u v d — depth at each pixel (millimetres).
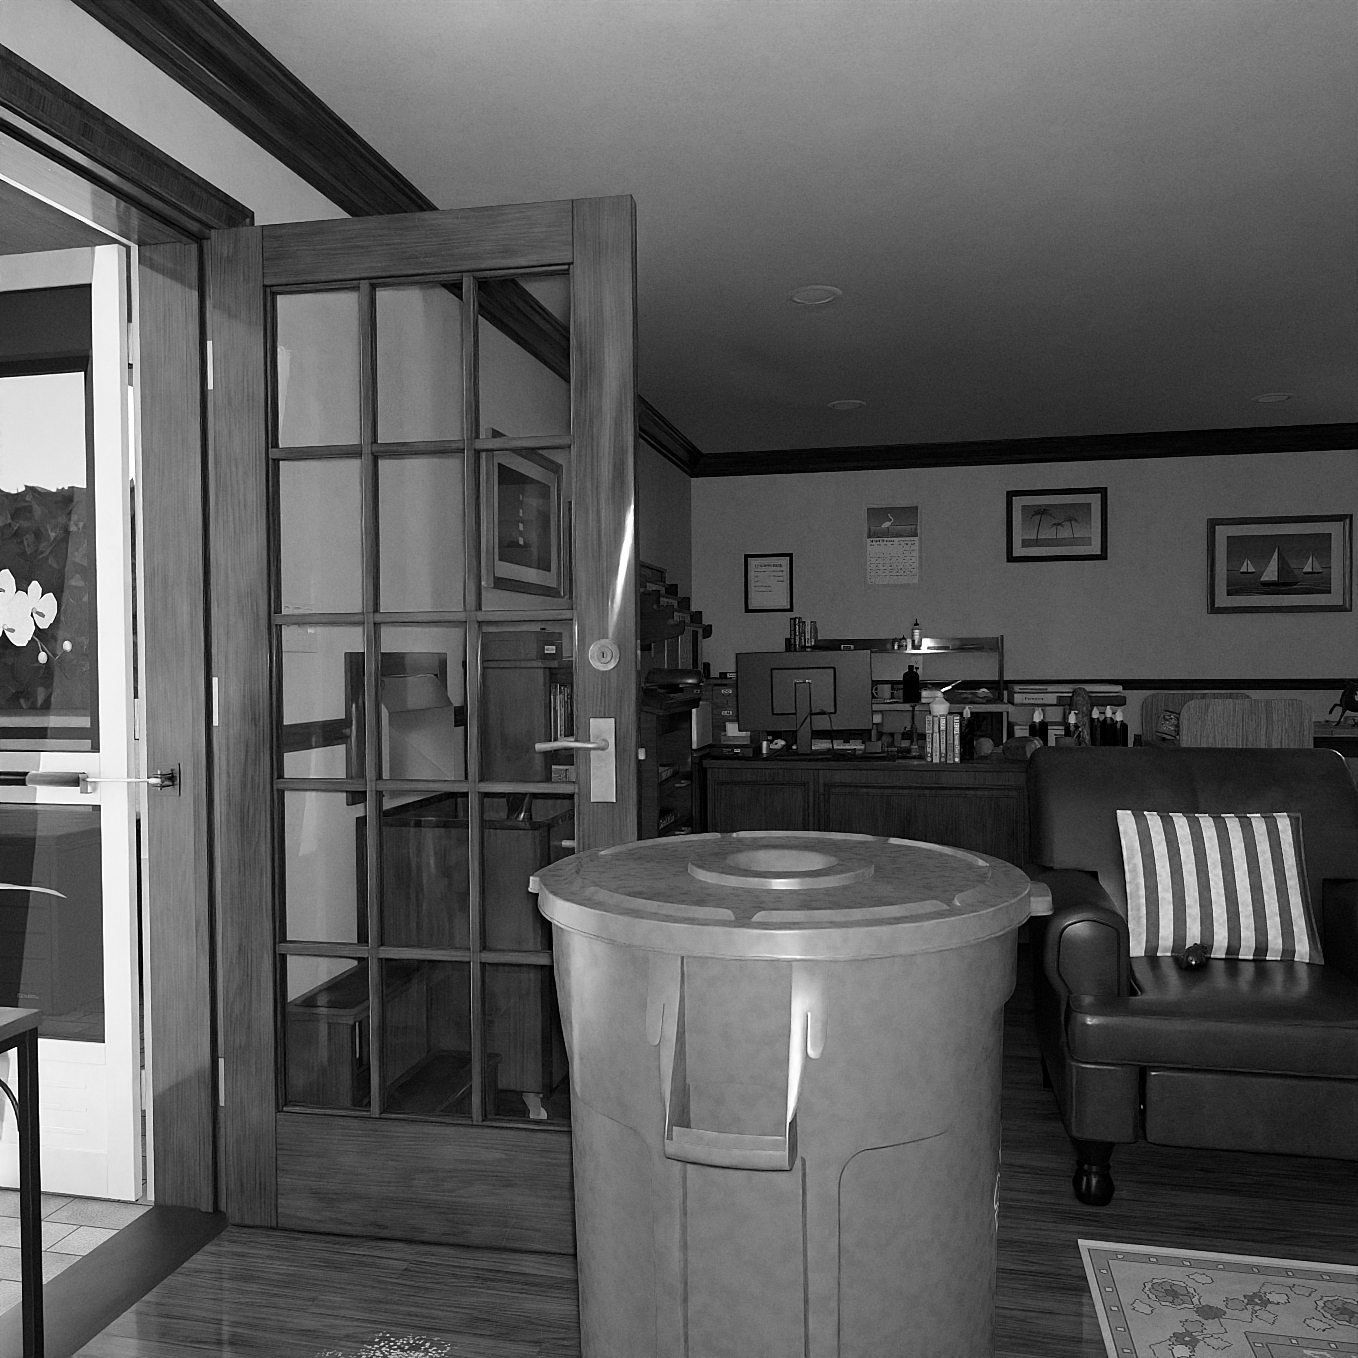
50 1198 2377
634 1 2093
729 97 2455
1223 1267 2063
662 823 3941
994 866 1589
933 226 3202
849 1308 1293
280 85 2333
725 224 3175
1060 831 2859
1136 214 3126
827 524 6682
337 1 2086
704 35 2210
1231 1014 2210
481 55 2276
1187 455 6241
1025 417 5784
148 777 2321
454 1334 1886
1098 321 4127
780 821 4262
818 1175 1265
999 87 2421
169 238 2262
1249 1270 2052
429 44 2234
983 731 5941
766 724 4421
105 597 2322
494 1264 2104
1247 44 2258
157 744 2315
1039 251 3407
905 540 6563
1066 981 2391
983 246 3361
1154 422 5934
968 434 6217
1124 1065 2259
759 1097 1280
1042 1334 1873
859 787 4191
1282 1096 2192
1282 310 4012
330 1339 1875
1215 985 2342
